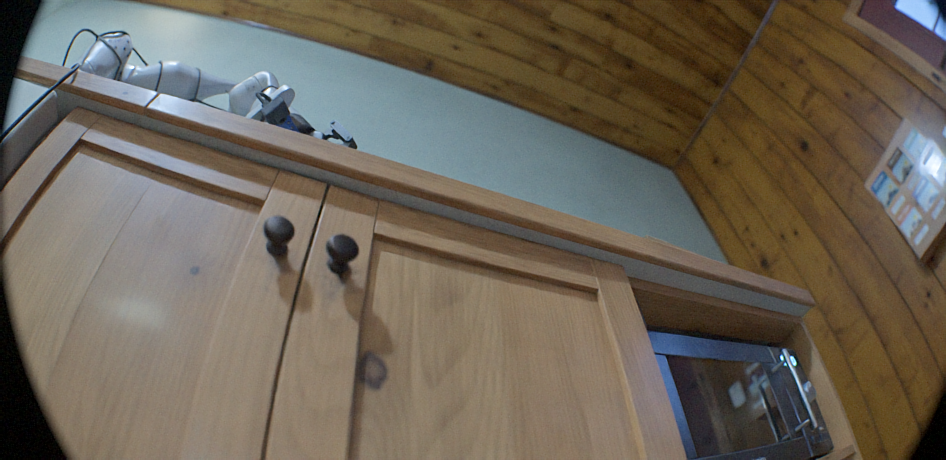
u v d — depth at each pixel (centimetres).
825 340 142.4
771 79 208.7
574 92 244.0
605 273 57.3
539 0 210.5
